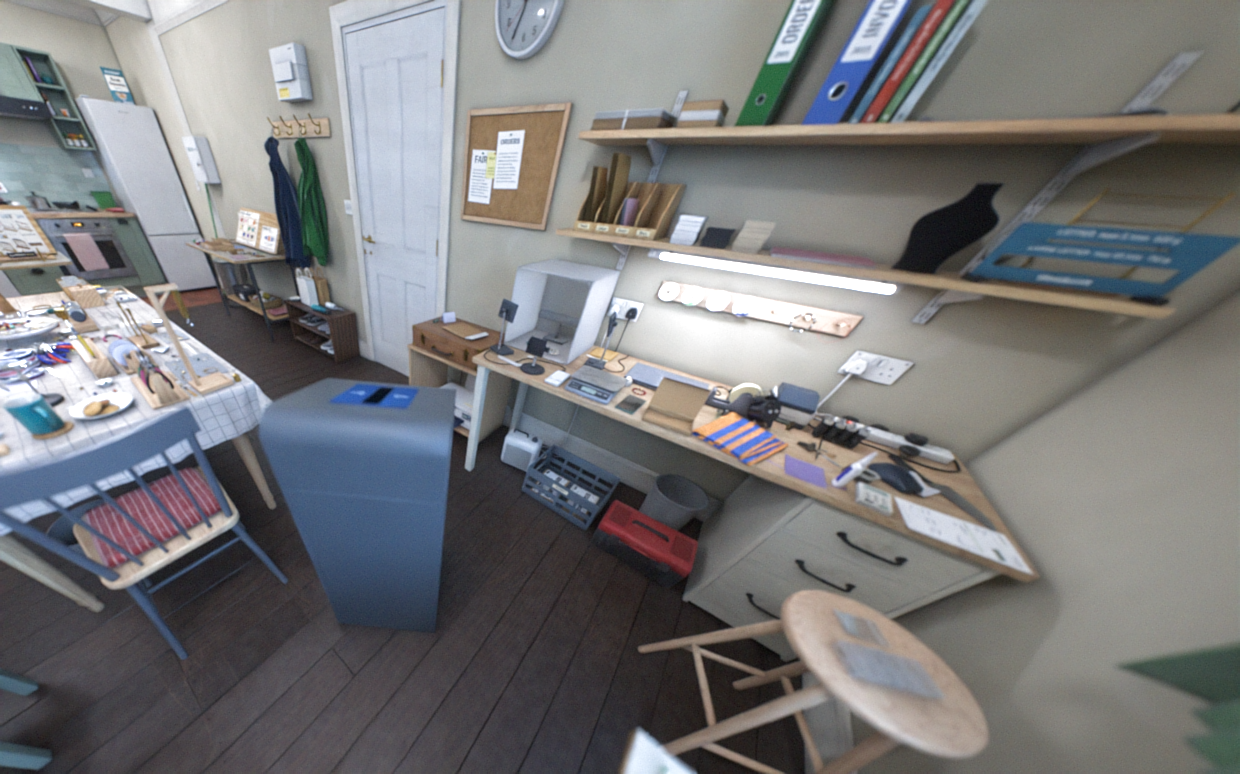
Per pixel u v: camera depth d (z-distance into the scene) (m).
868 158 0.969
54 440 0.916
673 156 1.225
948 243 0.877
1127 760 0.556
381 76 1.811
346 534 0.859
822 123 0.866
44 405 0.905
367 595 1.098
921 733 0.579
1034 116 0.800
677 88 1.141
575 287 1.632
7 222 2.415
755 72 1.025
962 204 0.850
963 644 0.850
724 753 0.886
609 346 1.695
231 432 1.241
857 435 1.073
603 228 1.293
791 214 1.111
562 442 2.155
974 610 0.869
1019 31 0.767
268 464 1.960
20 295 3.495
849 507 0.902
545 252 1.679
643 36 1.136
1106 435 0.820
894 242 1.008
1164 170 0.740
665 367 1.550
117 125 3.435
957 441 1.111
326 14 1.832
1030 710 0.685
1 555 0.972
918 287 1.018
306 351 3.238
